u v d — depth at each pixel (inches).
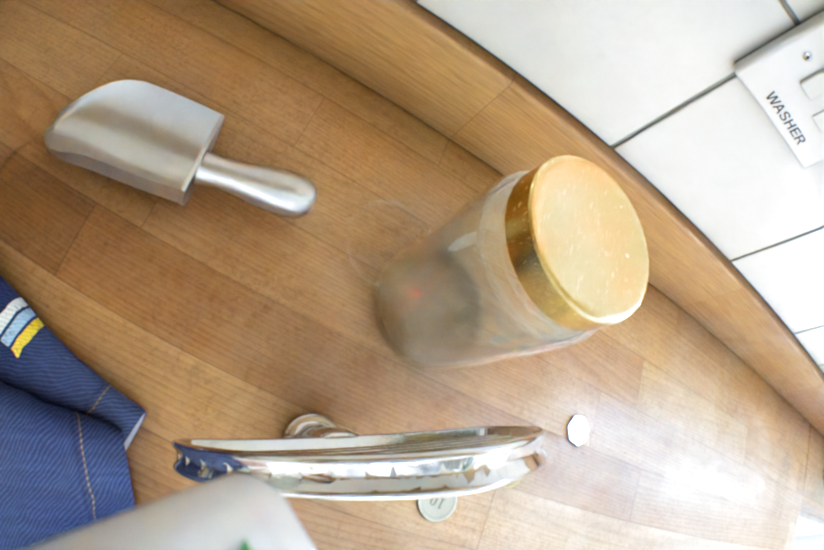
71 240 7.70
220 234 9.23
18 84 7.54
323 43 10.88
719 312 15.21
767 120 8.70
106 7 8.94
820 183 9.29
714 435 15.39
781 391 18.76
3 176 7.12
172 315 8.39
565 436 11.96
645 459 13.23
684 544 13.33
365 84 11.77
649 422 13.68
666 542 12.92
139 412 7.25
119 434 6.66
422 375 10.53
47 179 7.65
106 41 8.81
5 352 6.22
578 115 10.93
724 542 14.54
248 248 9.44
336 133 11.10
